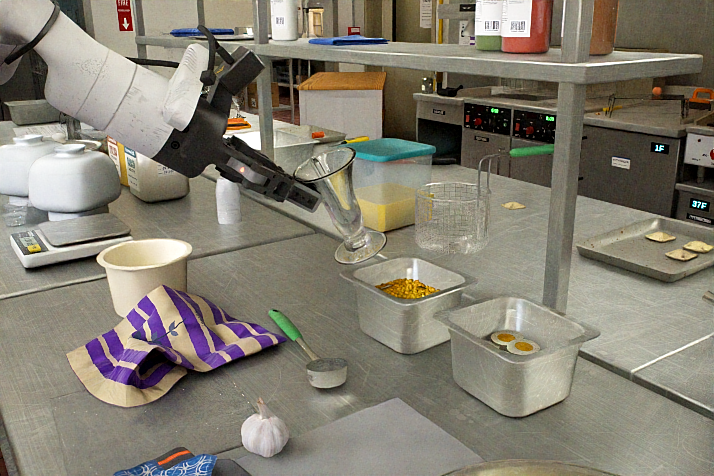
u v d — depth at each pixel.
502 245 1.545
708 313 1.186
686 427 0.864
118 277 1.163
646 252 1.482
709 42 3.700
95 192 1.732
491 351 0.851
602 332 1.122
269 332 1.107
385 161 1.581
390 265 1.167
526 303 0.995
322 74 5.936
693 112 3.470
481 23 1.316
